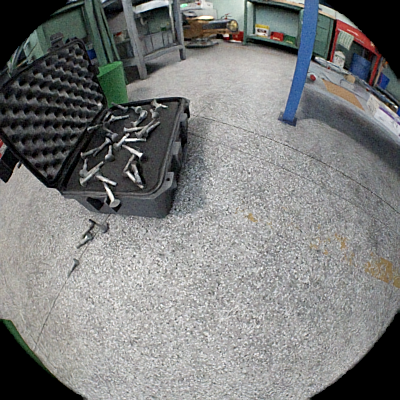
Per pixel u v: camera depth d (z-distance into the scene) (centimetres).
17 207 50.5
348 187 44.6
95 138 46.6
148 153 40.1
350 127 63.5
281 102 72.7
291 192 45.5
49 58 21.5
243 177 49.3
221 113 67.4
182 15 127.9
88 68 38.7
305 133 59.3
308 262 34.7
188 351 26.5
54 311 29.4
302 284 32.1
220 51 139.8
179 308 32.3
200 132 61.1
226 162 52.6
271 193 45.8
